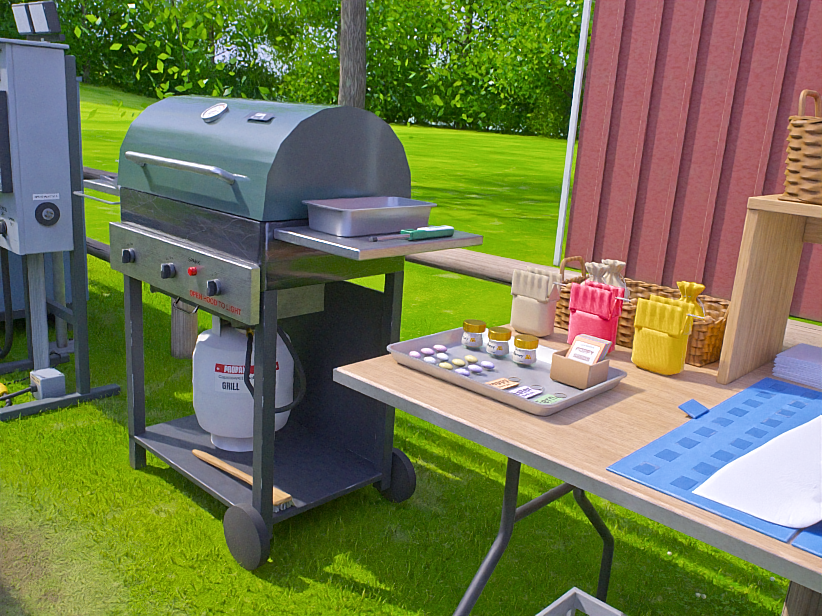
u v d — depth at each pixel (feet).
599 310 4.563
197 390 7.582
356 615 5.992
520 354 4.302
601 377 4.057
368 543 6.986
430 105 154.530
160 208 6.812
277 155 5.736
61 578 6.197
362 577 6.478
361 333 7.545
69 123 8.753
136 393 7.842
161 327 12.813
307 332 8.149
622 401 3.925
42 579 6.168
